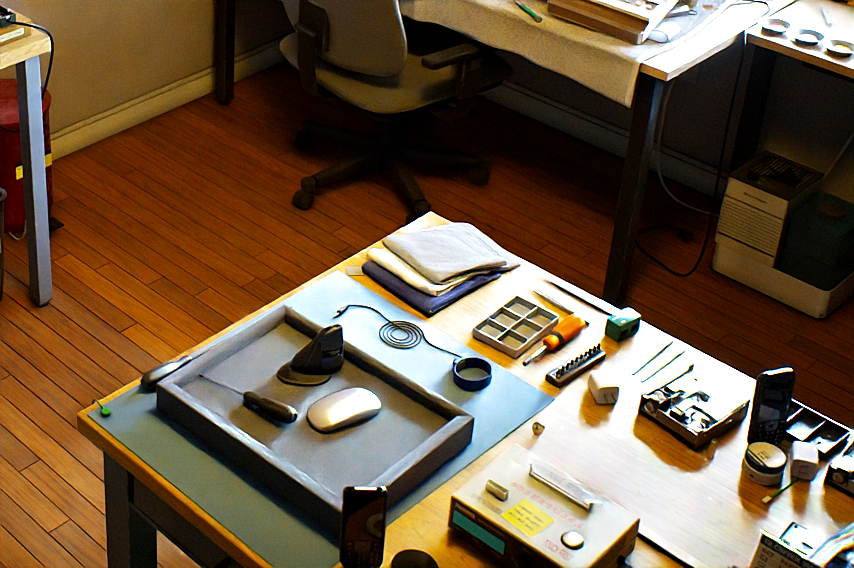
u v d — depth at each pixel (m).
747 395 2.169
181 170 4.210
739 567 1.865
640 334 2.304
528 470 1.938
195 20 4.493
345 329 2.320
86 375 3.375
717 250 3.691
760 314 3.562
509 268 2.465
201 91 4.613
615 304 3.571
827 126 3.726
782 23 3.373
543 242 3.856
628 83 3.252
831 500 1.971
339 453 2.016
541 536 1.831
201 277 3.726
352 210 4.007
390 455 2.011
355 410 2.066
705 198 4.046
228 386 2.135
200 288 3.682
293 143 4.347
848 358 3.405
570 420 2.122
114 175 4.189
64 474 3.079
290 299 2.395
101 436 2.107
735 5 3.488
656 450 2.063
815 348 3.439
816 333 3.491
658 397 2.119
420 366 2.235
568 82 4.334
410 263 2.441
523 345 2.257
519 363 2.242
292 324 2.276
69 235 3.908
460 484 2.005
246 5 4.634
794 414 2.109
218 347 2.204
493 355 2.260
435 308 2.353
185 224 3.951
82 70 4.234
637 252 3.809
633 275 3.715
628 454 2.056
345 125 4.444
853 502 1.967
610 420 2.121
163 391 2.121
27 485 3.051
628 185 3.422
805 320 3.538
